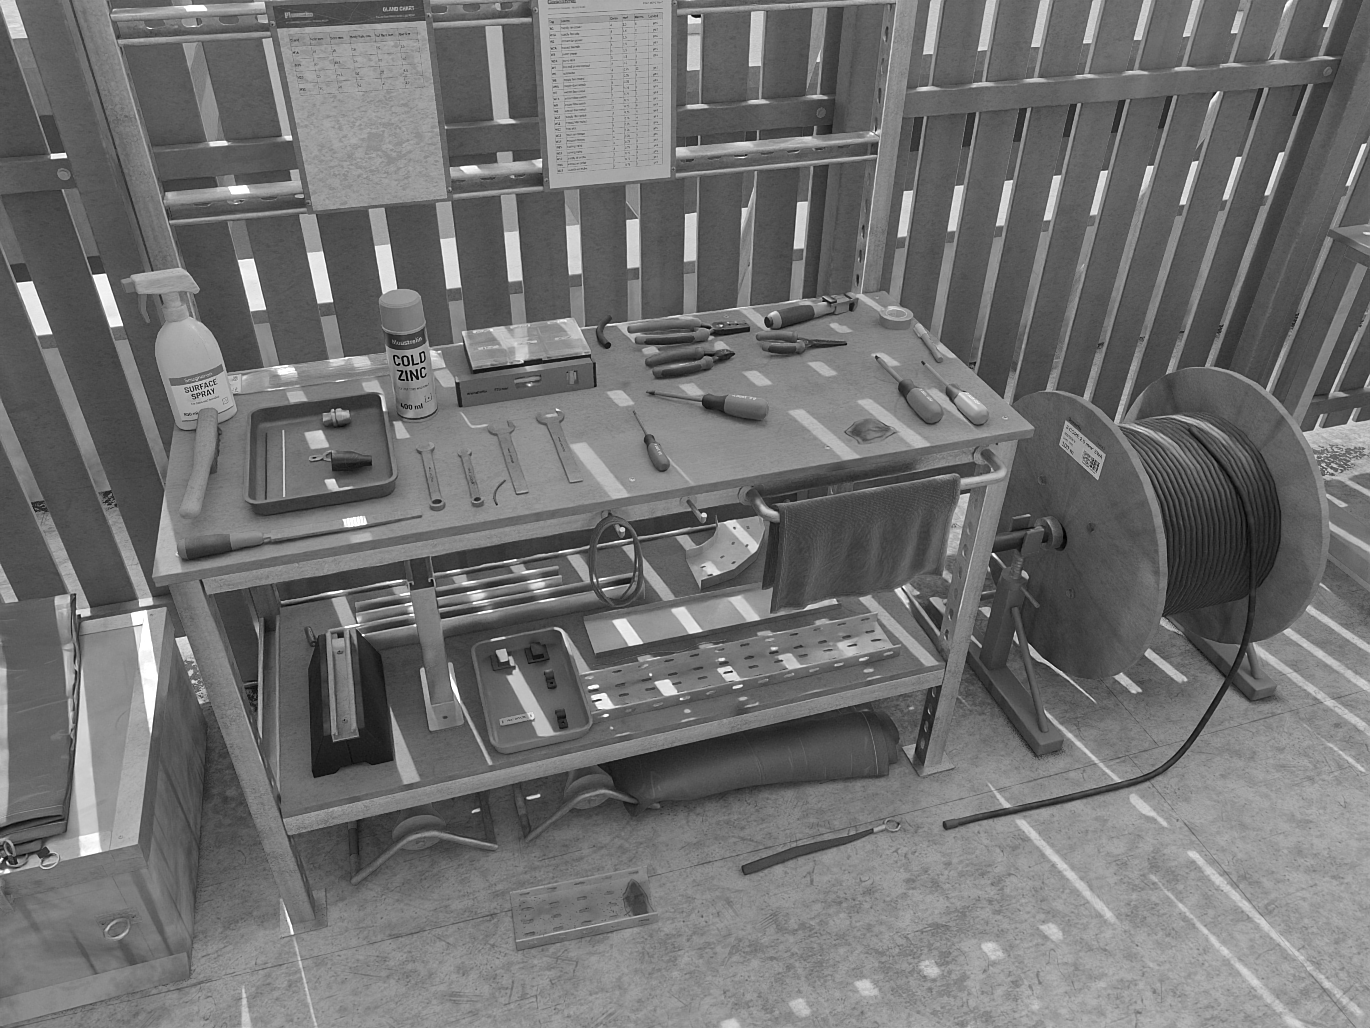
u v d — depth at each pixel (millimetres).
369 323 2017
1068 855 1989
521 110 1874
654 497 1518
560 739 1800
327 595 2142
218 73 1701
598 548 2280
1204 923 1877
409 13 1543
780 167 1862
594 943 1835
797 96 2009
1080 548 2100
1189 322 2662
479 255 2004
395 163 1659
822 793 2101
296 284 1933
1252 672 2322
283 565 1422
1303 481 1995
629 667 1931
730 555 2224
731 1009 1742
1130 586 1972
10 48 1600
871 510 1567
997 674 2323
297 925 1852
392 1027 1712
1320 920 1884
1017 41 2077
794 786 2114
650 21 1650
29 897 1605
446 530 1444
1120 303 2547
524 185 1778
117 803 1659
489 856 1975
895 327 1933
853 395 1741
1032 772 2148
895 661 1977
